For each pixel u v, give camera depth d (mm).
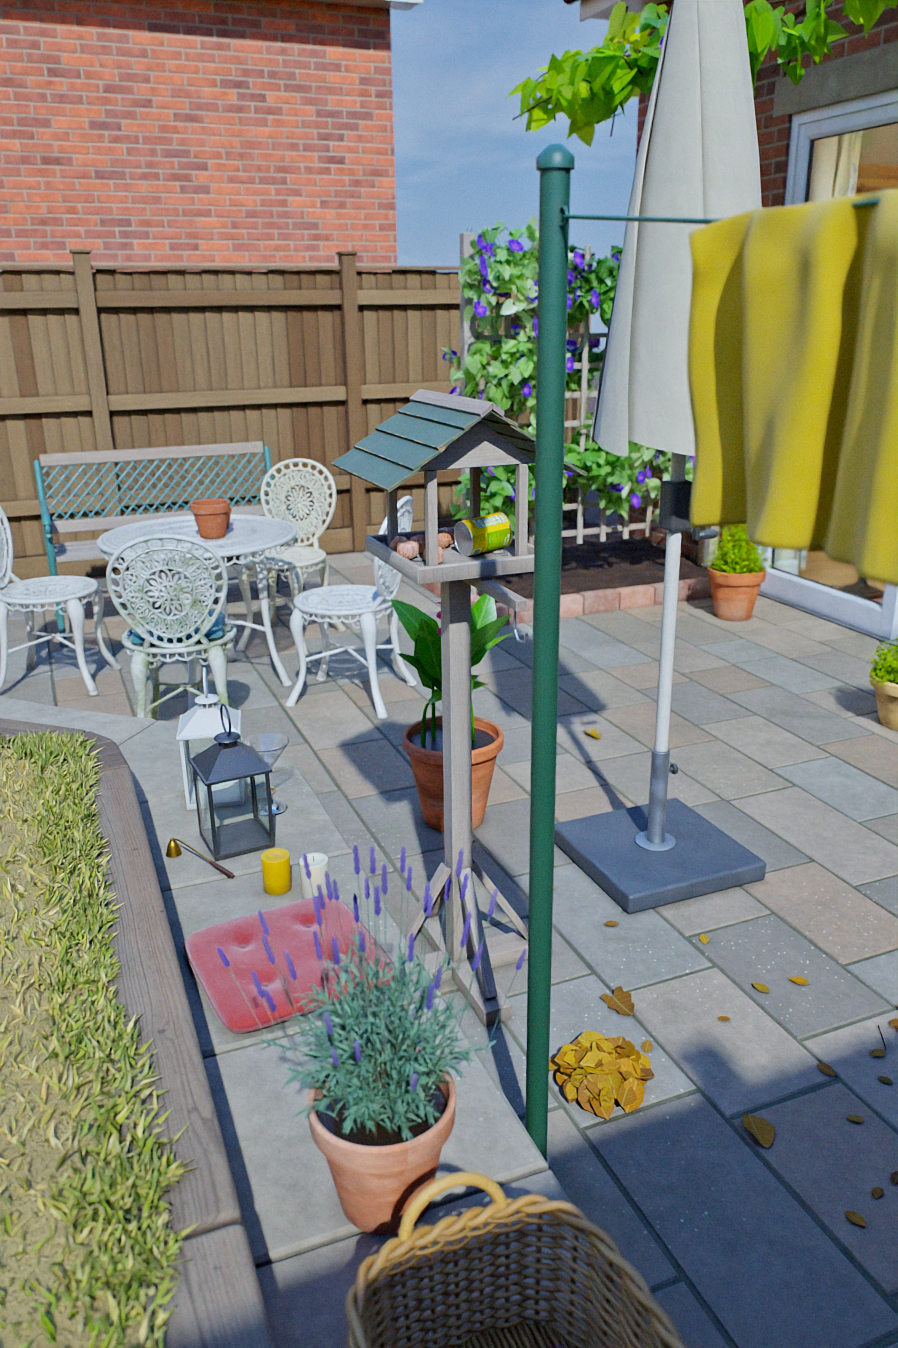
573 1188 1939
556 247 1396
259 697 4397
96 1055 1471
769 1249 1809
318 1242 1372
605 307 5119
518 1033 2353
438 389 6874
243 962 1887
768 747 3845
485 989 2394
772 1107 2128
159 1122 1354
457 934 2517
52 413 6062
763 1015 2402
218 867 2251
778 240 979
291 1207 1419
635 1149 2027
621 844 3041
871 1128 2071
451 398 2107
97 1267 1131
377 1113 1241
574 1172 1974
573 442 5694
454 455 2023
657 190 2371
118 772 2379
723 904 2847
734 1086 2186
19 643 5146
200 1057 1477
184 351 6236
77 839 2053
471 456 2037
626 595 5576
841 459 952
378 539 2318
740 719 4106
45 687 4542
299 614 4167
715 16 2267
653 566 6219
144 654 3667
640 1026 2370
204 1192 1247
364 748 3877
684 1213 1883
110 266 5911
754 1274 1763
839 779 3582
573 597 5453
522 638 5133
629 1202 1912
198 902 2150
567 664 4755
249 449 5695
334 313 6502
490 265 4854
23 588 4461
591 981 2530
